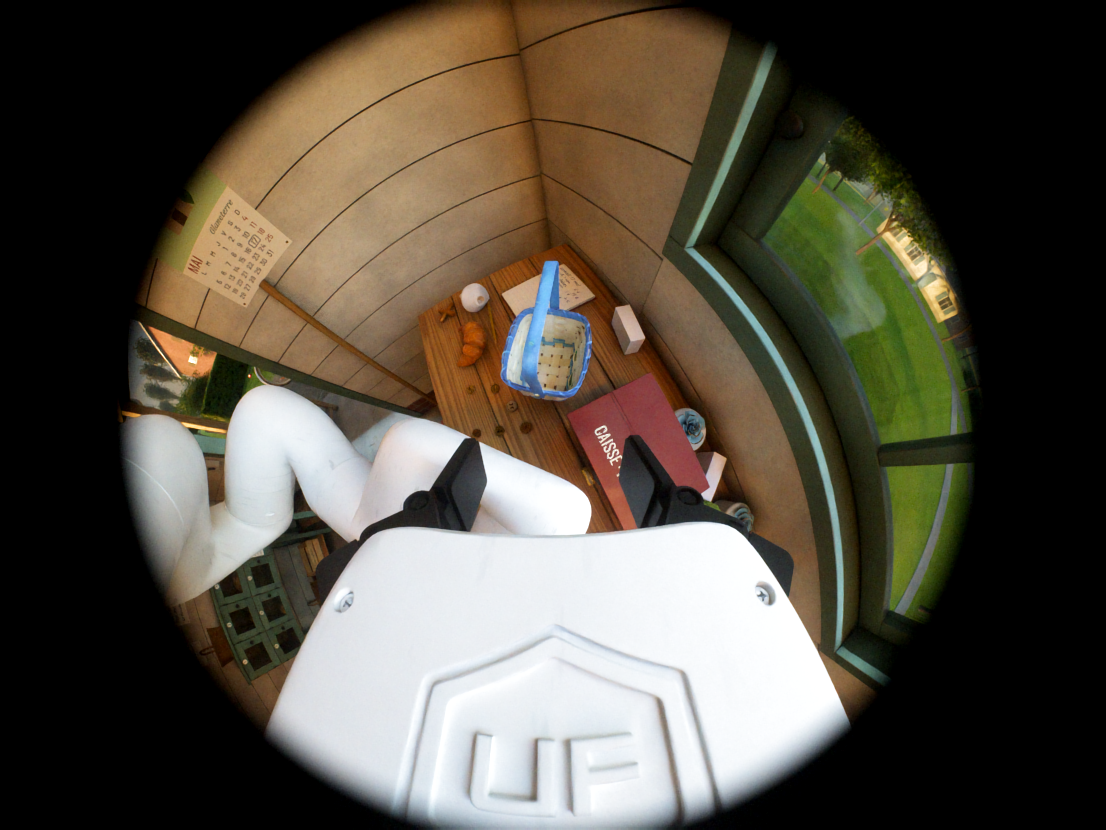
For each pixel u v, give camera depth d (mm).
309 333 463
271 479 95
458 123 206
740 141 64
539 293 264
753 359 212
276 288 265
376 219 332
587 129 188
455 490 74
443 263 587
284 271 252
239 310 200
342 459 146
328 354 592
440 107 153
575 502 149
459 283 700
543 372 482
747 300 199
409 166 255
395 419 1516
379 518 118
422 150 234
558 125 219
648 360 465
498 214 508
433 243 500
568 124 202
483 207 465
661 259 293
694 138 95
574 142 235
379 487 122
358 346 668
